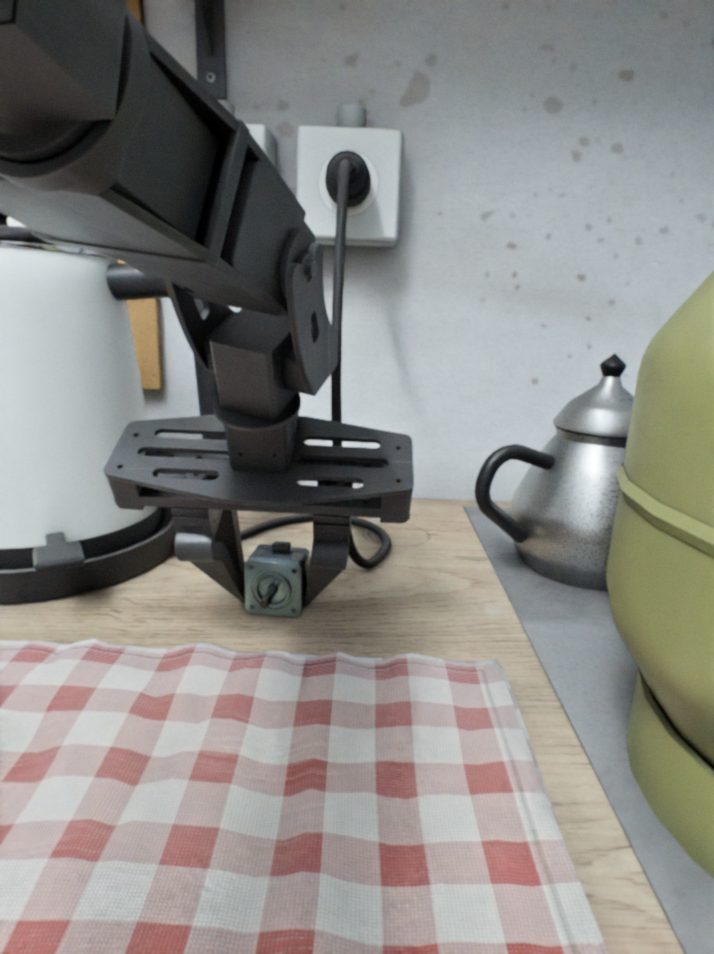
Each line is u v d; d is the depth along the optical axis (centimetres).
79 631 33.7
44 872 18.5
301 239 21.5
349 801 21.6
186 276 19.5
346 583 40.8
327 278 55.0
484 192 52.8
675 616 18.7
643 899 19.4
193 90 15.1
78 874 18.5
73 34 10.5
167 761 23.5
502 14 49.1
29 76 10.7
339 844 19.9
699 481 17.6
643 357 22.6
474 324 55.9
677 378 18.6
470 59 50.0
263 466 28.5
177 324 56.3
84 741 23.9
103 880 18.3
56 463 36.6
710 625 17.4
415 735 24.8
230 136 16.7
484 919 17.7
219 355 24.8
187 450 30.0
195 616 35.8
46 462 36.3
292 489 28.0
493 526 52.3
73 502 37.5
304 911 17.5
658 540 19.4
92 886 18.1
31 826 20.3
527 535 41.9
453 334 56.1
